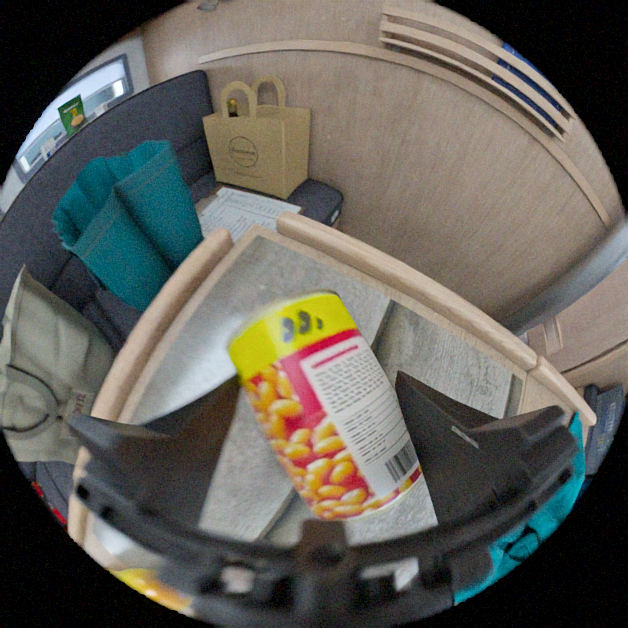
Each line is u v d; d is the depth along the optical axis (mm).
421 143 408
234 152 530
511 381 161
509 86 115
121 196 173
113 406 126
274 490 123
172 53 275
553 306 378
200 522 52
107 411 120
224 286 188
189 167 623
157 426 56
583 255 255
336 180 654
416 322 183
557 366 644
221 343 167
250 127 435
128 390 143
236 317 177
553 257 361
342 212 762
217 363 161
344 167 596
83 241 140
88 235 143
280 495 122
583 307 488
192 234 294
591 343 400
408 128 391
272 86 416
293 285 191
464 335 182
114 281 206
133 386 147
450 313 181
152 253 247
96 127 220
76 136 181
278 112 478
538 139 174
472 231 525
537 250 397
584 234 218
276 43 263
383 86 316
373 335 177
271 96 451
